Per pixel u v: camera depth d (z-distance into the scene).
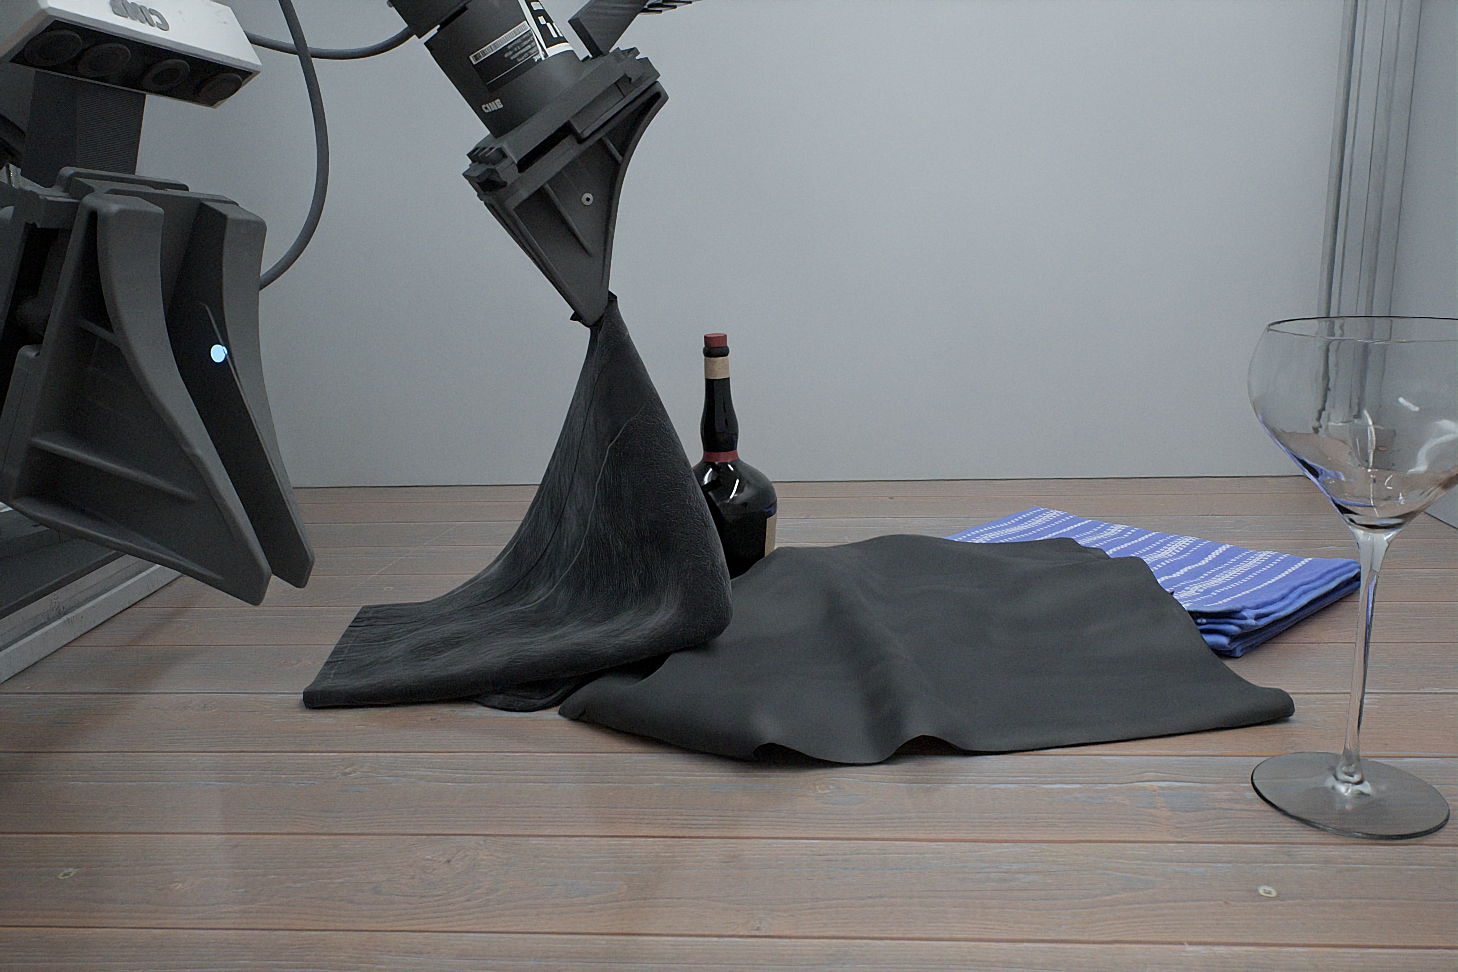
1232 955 0.377
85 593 0.710
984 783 0.492
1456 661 0.604
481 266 1.003
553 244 0.606
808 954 0.383
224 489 0.360
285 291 1.018
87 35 0.333
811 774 0.504
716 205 0.979
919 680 0.547
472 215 0.993
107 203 0.334
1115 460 1.008
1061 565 0.681
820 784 0.495
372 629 0.687
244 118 0.986
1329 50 0.923
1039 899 0.410
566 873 0.434
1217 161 0.947
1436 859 0.428
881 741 0.516
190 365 0.389
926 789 0.488
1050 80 0.941
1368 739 0.522
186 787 0.507
